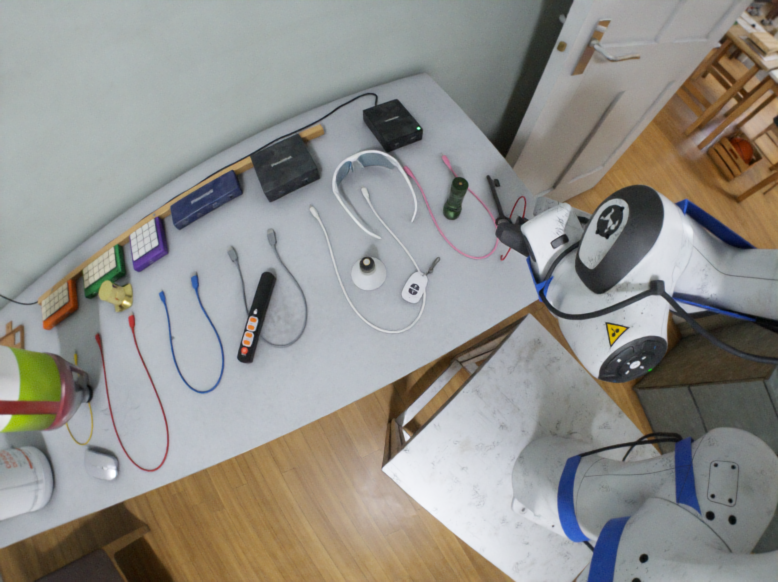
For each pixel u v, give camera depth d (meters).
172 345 0.566
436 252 0.620
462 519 0.493
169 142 0.589
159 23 0.360
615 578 0.176
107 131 0.466
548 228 0.331
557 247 0.335
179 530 1.078
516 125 1.243
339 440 1.225
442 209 0.645
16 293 0.593
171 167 0.651
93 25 0.297
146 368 0.550
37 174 0.422
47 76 0.308
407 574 1.062
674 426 1.021
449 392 1.280
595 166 1.284
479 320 0.585
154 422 0.523
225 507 1.126
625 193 0.238
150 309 0.585
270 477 1.174
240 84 0.568
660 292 0.207
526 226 0.340
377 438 1.229
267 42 0.509
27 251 0.532
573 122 0.804
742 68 2.219
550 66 0.553
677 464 0.230
